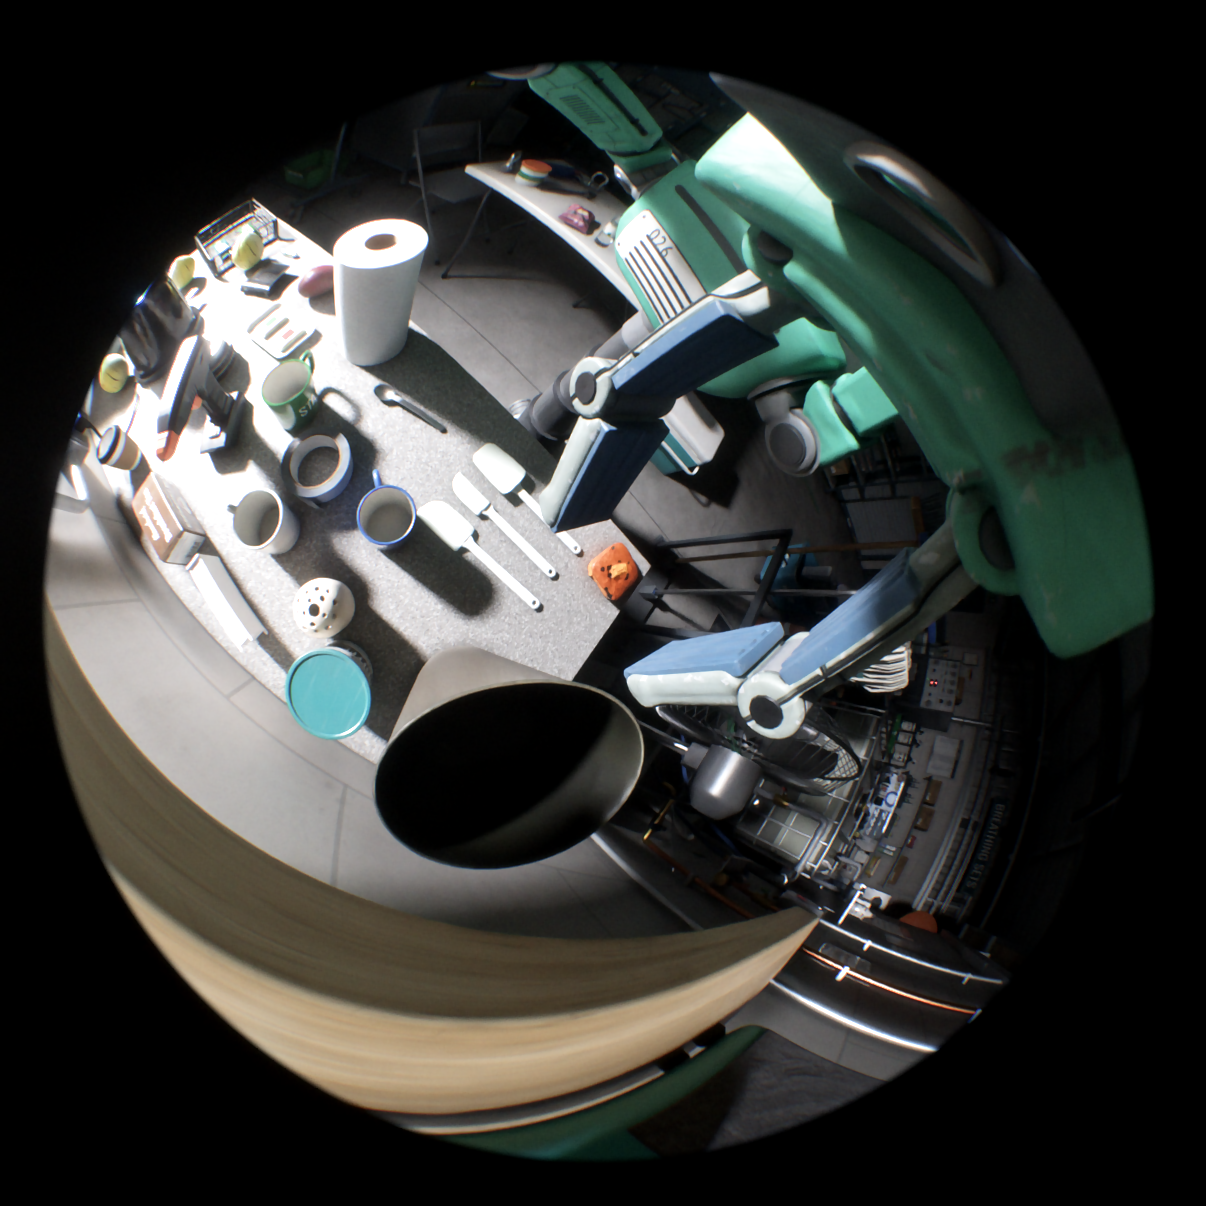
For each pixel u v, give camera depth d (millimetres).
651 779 2037
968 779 2435
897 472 2568
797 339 271
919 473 2472
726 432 2232
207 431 220
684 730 665
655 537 1903
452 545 497
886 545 860
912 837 2536
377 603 446
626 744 361
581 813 346
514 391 1393
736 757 523
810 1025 160
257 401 283
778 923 113
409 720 233
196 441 226
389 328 320
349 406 380
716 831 1115
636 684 93
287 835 180
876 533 3558
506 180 503
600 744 394
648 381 59
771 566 1190
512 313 1316
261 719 285
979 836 1857
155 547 175
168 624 197
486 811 350
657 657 95
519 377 1395
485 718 461
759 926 102
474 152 618
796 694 54
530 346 1399
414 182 485
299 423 324
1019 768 1833
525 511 564
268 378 237
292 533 337
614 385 62
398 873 258
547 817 348
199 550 265
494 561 534
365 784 376
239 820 141
